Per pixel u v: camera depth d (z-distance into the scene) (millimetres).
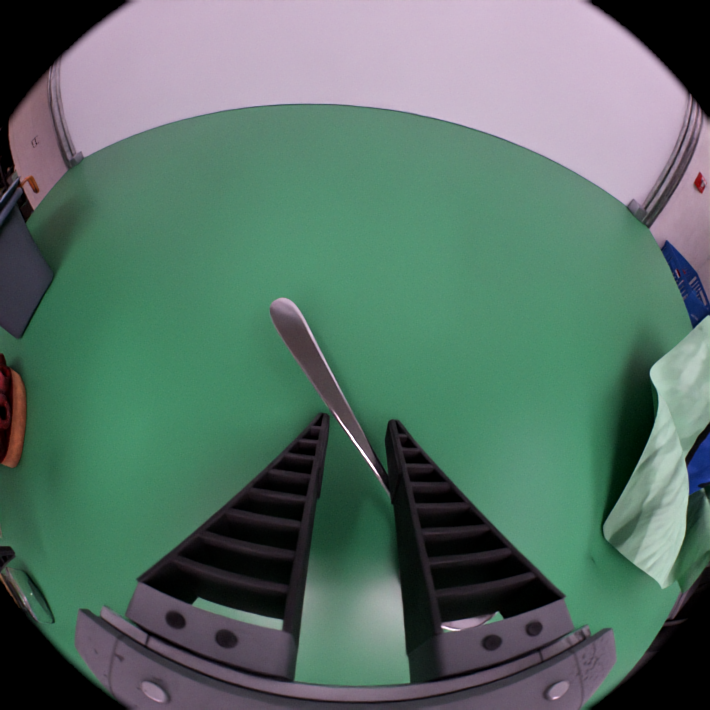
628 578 98
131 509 116
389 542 125
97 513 109
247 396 150
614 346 183
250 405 149
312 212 210
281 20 175
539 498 135
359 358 163
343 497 133
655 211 274
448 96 285
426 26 178
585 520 127
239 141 266
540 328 181
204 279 179
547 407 158
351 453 143
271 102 322
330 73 274
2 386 93
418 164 253
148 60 173
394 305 179
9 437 90
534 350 174
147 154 271
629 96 124
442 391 159
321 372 137
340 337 168
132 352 154
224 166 240
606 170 288
